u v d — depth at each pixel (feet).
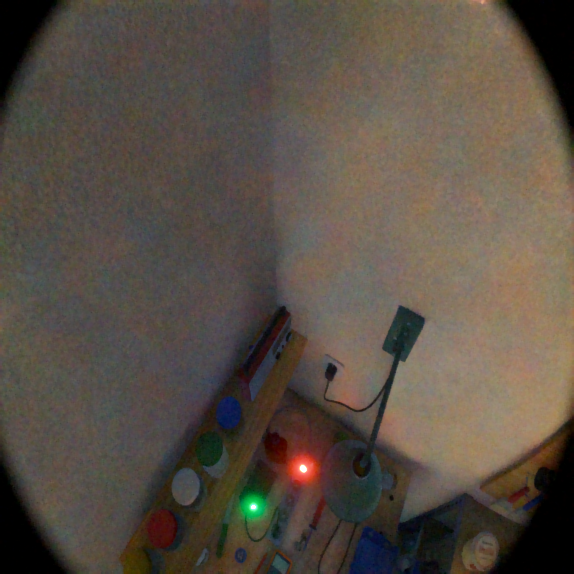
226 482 2.352
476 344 2.128
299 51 1.706
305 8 1.541
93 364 1.336
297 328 3.516
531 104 1.169
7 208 0.806
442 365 2.463
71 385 1.246
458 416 2.702
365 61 1.533
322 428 3.986
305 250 2.668
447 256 1.892
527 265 1.588
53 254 1.008
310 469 3.578
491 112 1.308
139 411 1.768
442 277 2.002
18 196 0.830
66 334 1.155
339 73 1.651
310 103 1.862
